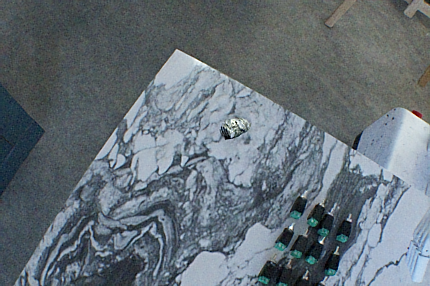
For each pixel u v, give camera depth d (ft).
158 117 1.409
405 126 2.992
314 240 1.306
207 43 4.503
